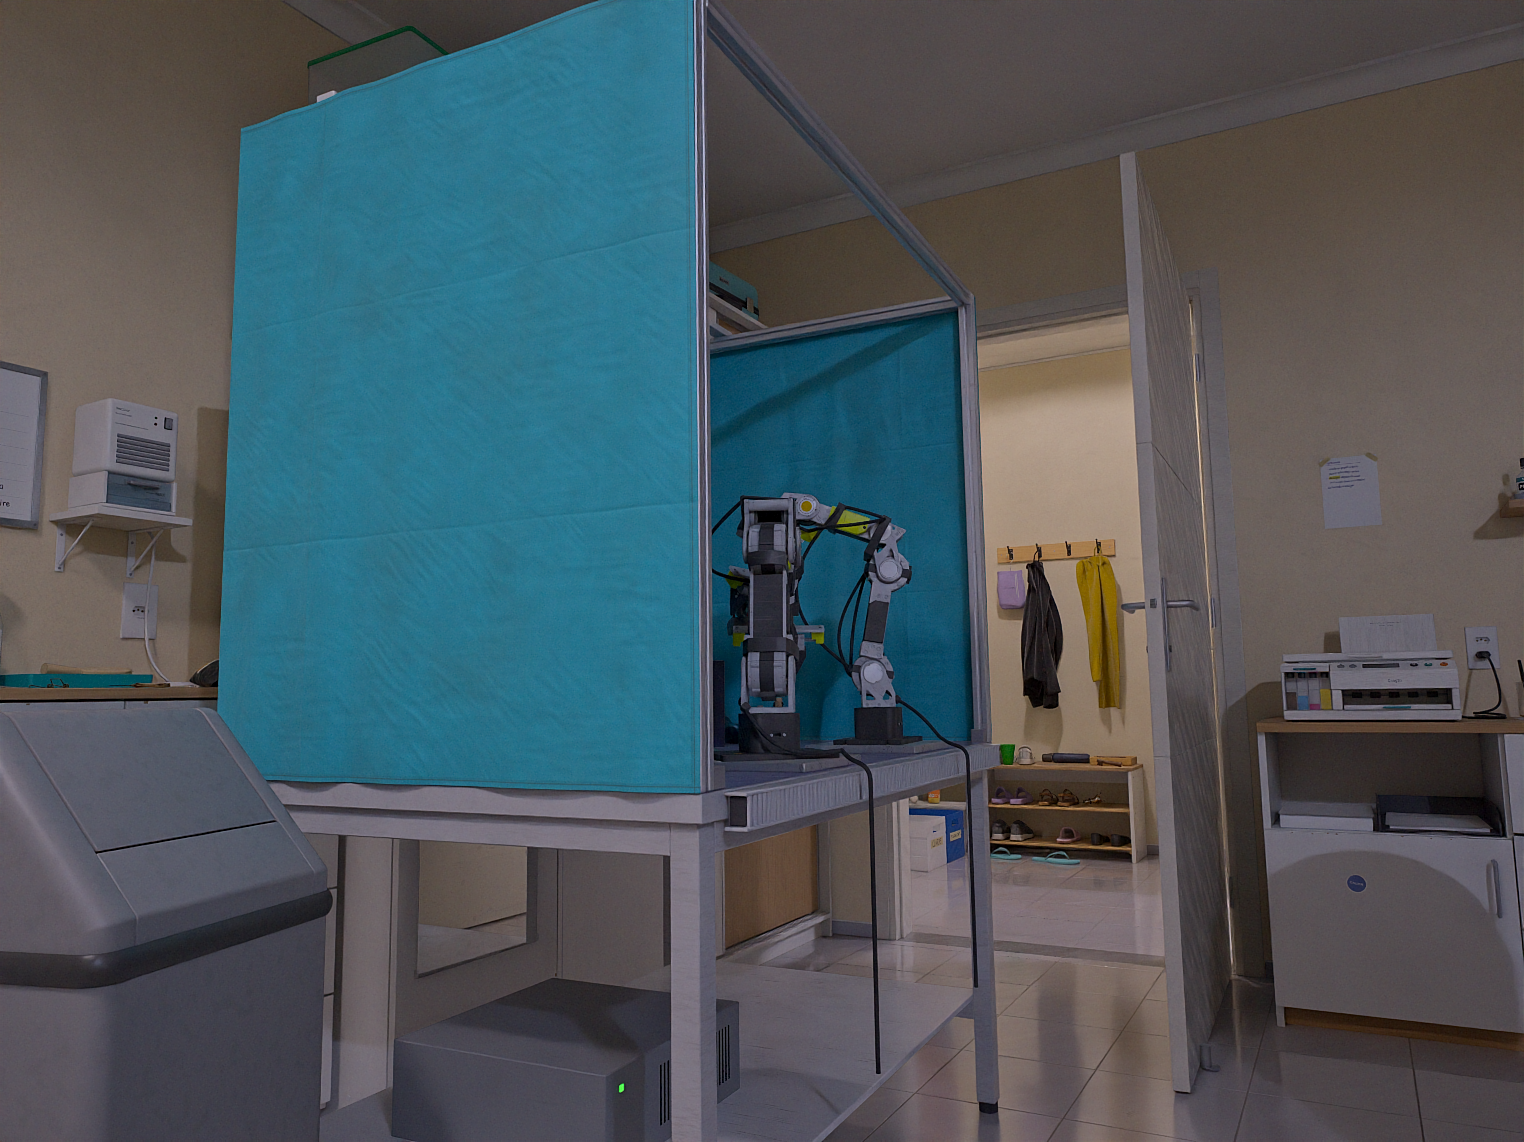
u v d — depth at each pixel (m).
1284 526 3.278
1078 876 4.944
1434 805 2.921
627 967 2.781
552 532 1.327
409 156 1.505
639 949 2.832
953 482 2.418
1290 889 2.729
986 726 2.295
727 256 4.349
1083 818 5.743
